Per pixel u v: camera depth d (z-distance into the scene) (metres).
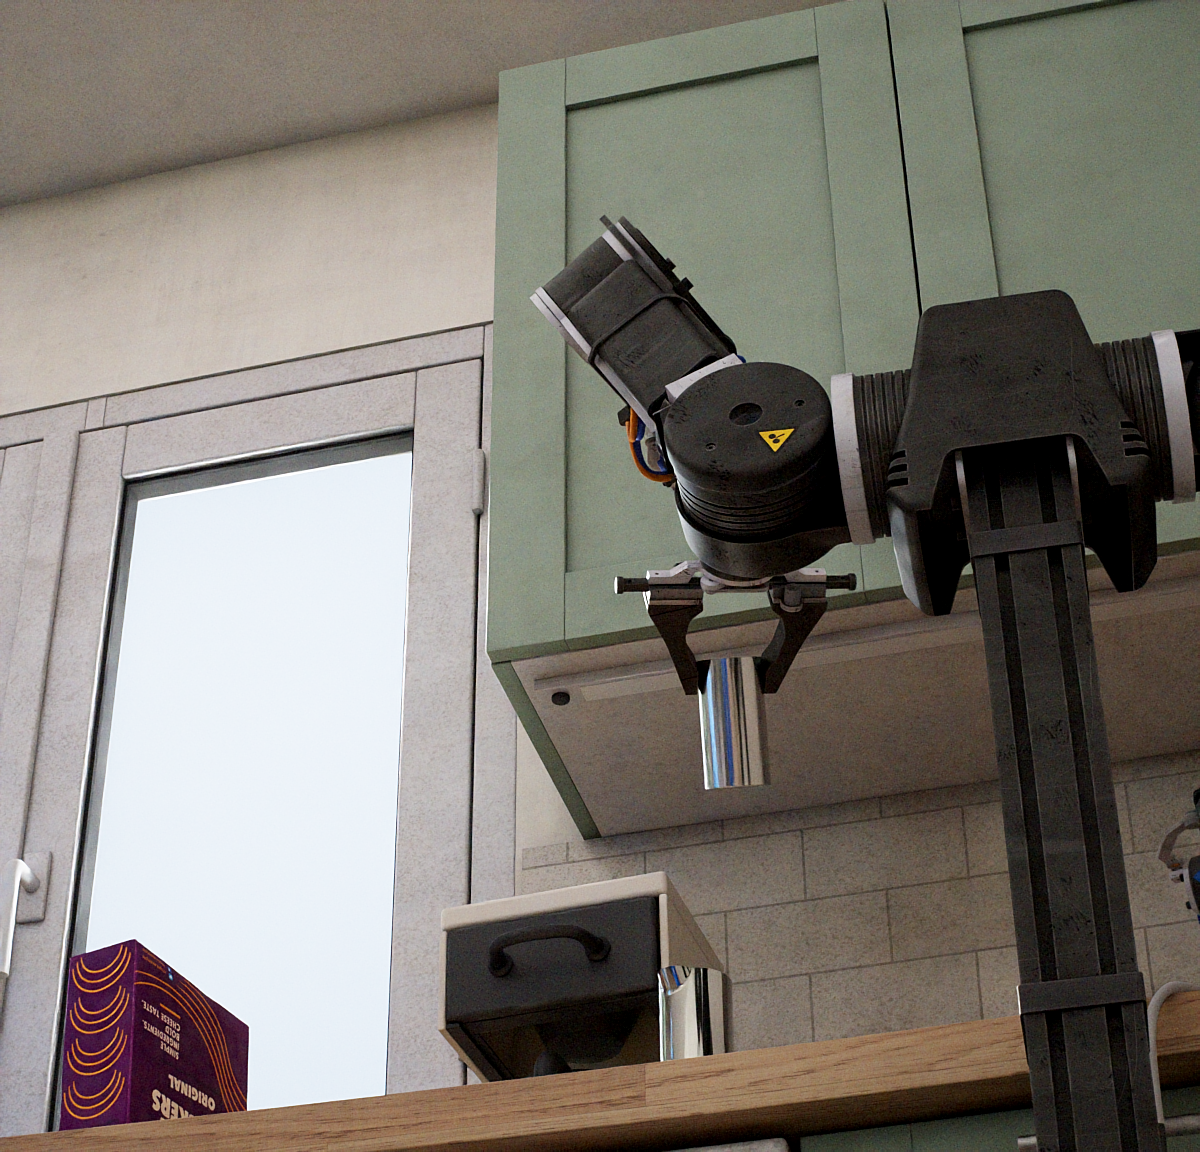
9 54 3.073
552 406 2.389
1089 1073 1.289
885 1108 1.611
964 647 2.245
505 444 2.378
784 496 1.542
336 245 3.074
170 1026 1.954
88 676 2.800
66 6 3.014
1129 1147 1.271
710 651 2.248
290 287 3.054
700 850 2.456
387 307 2.992
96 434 3.007
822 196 2.462
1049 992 1.317
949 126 2.459
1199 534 2.123
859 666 2.267
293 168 3.173
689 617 1.956
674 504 2.296
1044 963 1.339
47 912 2.635
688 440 1.553
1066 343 1.528
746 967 2.372
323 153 3.174
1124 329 2.275
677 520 2.285
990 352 1.536
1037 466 1.523
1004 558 1.491
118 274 3.148
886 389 1.545
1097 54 2.474
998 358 1.532
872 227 2.411
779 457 1.526
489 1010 2.039
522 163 2.584
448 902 2.516
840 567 2.200
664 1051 1.723
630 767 2.396
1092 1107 1.278
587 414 2.383
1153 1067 1.527
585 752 2.376
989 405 1.513
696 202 2.501
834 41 2.567
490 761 2.597
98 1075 1.897
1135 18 2.489
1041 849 1.378
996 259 2.360
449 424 2.869
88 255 3.183
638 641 2.237
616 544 2.288
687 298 1.766
